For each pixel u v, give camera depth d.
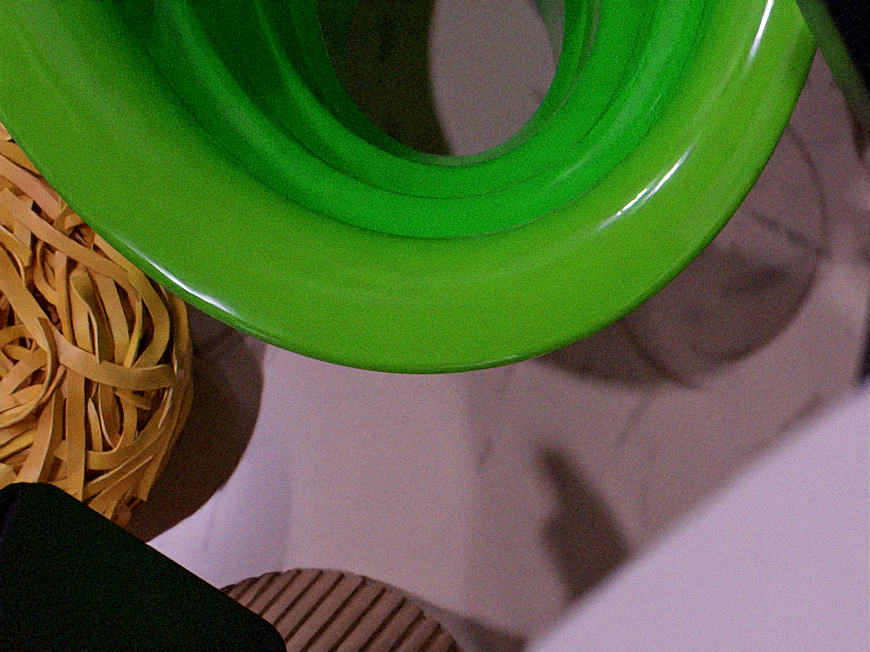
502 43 0.238
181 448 0.222
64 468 0.187
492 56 0.237
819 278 0.261
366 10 0.230
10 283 0.182
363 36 0.230
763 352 0.257
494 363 0.131
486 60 0.237
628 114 0.158
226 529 0.225
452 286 0.131
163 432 0.196
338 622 0.202
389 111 0.232
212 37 0.148
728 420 0.255
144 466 0.195
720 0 0.146
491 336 0.131
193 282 0.122
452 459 0.238
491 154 0.194
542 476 0.243
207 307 0.122
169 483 0.222
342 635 0.197
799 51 0.141
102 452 0.189
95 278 0.186
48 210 0.183
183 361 0.201
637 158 0.142
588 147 0.158
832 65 0.078
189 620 0.099
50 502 0.091
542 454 0.243
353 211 0.147
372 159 0.168
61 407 0.183
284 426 0.228
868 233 0.264
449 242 0.136
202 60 0.143
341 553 0.232
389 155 0.170
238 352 0.225
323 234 0.130
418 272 0.131
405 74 0.232
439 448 0.237
